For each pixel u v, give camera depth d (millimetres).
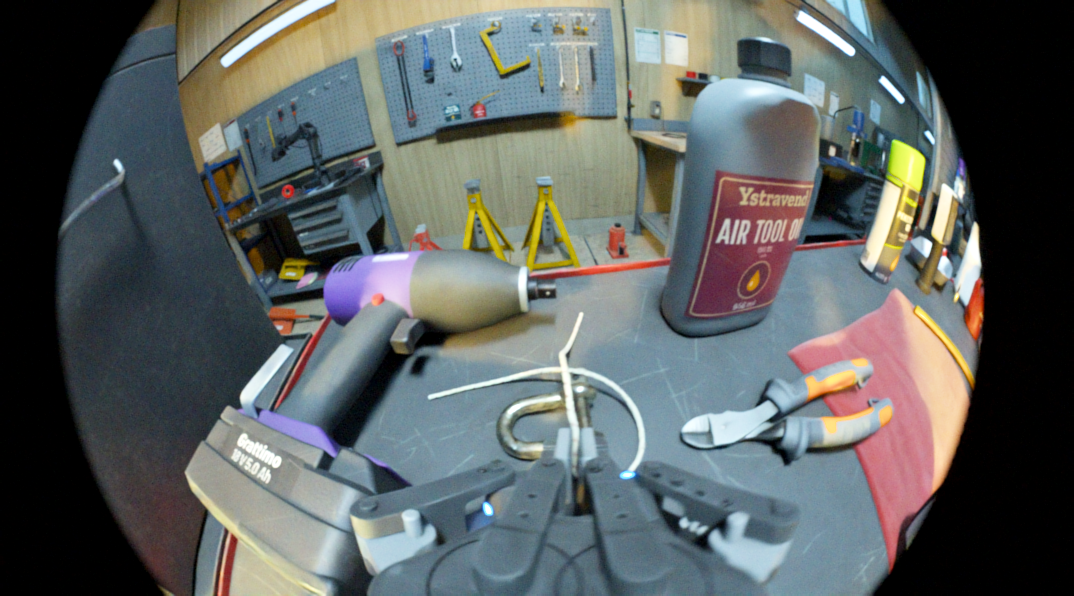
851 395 126
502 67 1615
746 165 130
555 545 52
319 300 2162
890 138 1283
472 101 1783
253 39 1060
